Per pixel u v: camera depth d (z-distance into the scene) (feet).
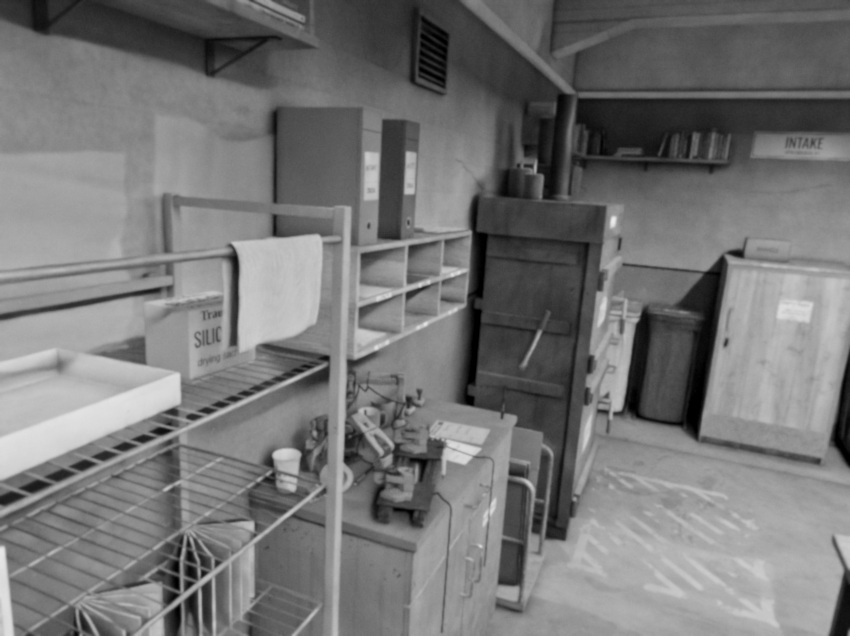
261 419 5.799
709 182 16.400
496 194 11.888
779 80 15.375
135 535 4.543
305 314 3.403
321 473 5.820
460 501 6.298
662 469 14.053
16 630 3.758
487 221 10.389
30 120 3.404
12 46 3.262
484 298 10.859
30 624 3.841
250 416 5.635
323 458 6.548
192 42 4.390
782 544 11.240
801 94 15.140
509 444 8.106
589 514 11.896
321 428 5.917
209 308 3.490
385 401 7.607
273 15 4.191
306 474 6.174
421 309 7.060
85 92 3.684
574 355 10.408
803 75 15.162
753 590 9.856
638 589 9.713
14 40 3.267
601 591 9.611
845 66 14.801
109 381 3.218
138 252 4.209
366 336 5.780
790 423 14.789
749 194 16.084
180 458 4.661
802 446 14.772
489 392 11.148
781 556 10.855
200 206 4.150
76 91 3.630
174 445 4.575
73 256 3.761
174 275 4.349
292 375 6.183
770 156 15.726
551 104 12.711
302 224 5.366
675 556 10.667
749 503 12.701
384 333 5.934
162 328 3.481
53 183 3.575
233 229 5.067
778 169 15.727
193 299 3.674
